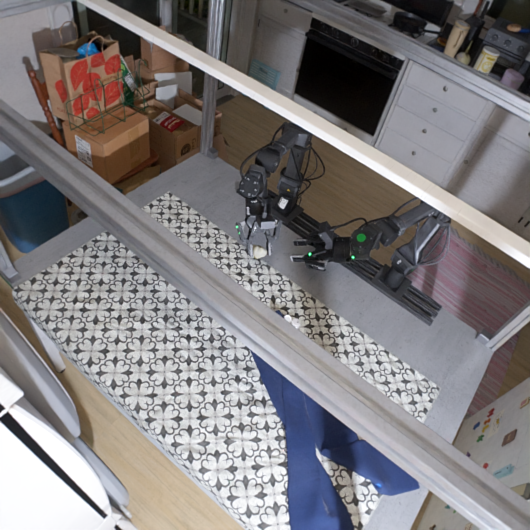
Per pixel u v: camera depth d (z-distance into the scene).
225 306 0.502
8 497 0.504
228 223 1.710
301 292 1.563
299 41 3.255
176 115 2.501
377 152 0.729
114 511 1.019
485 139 2.846
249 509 1.088
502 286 2.864
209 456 1.154
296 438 1.208
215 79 1.675
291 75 3.481
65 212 2.391
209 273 0.528
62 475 0.604
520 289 2.878
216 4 1.437
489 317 2.669
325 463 1.199
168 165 2.518
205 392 1.267
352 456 1.206
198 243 1.618
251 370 1.339
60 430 0.657
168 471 1.802
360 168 3.402
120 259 1.508
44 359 2.000
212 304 0.511
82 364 1.258
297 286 1.576
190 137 2.449
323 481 1.162
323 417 1.277
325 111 3.385
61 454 0.562
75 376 1.980
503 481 1.338
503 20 2.732
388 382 1.397
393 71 2.863
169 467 1.813
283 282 1.574
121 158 2.145
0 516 0.513
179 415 1.210
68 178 0.584
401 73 2.902
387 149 3.347
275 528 1.070
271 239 1.282
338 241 1.207
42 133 0.633
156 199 1.721
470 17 2.876
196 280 0.517
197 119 2.474
